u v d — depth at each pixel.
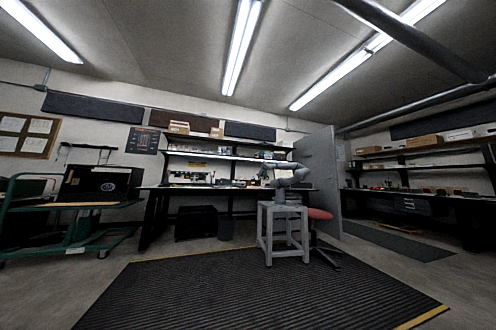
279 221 1.650
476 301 0.773
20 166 1.496
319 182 1.881
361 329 0.601
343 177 3.006
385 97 2.094
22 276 0.841
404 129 2.363
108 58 1.563
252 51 1.416
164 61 1.577
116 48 1.435
